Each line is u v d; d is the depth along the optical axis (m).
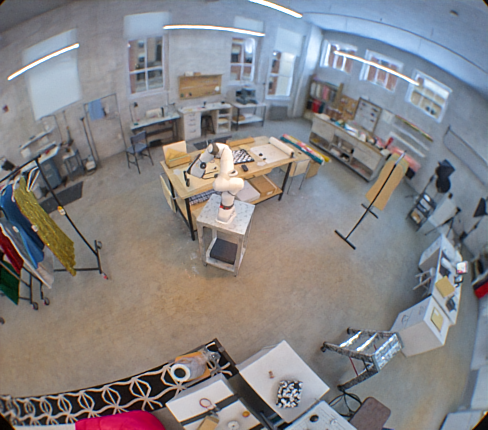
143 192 3.131
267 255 2.528
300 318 1.931
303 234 2.843
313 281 2.292
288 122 6.449
